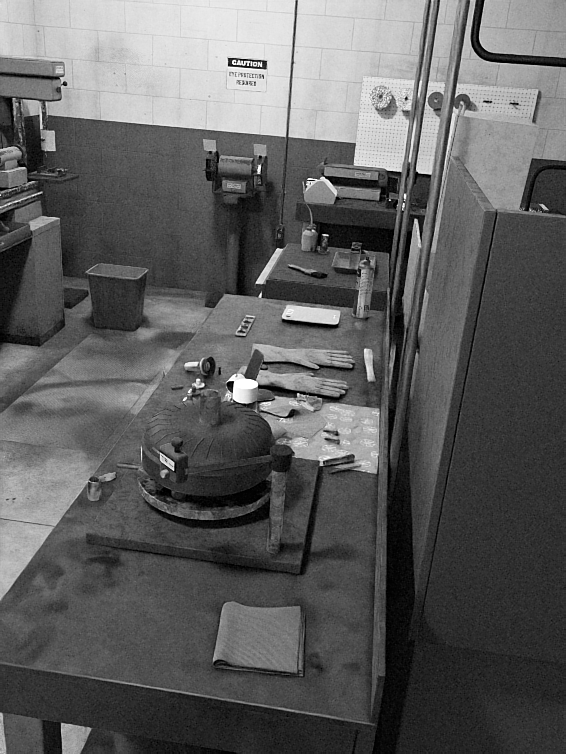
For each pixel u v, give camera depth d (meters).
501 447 1.299
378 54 5.154
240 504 1.553
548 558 1.373
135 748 1.841
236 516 1.547
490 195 2.850
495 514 1.353
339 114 5.340
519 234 1.155
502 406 1.269
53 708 1.235
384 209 4.972
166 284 6.027
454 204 1.596
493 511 1.351
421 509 1.516
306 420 2.081
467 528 1.372
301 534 1.547
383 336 2.749
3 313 4.633
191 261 5.922
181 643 1.275
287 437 1.985
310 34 5.165
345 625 1.344
